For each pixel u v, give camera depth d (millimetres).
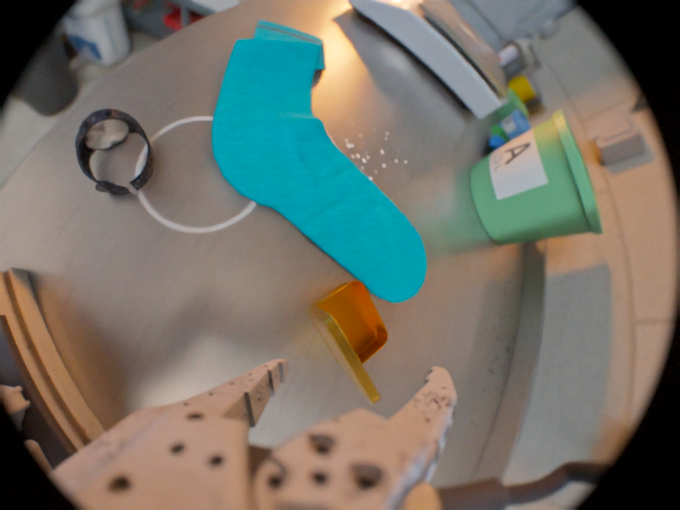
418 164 238
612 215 226
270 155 162
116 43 675
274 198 158
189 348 122
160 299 119
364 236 185
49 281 88
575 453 141
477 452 220
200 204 138
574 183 156
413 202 222
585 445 137
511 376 261
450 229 243
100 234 107
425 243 219
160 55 134
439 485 186
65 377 79
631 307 163
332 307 166
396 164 221
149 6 747
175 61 140
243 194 150
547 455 168
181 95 140
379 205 197
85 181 105
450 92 327
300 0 218
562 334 241
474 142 322
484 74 284
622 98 226
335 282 171
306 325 156
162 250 124
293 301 155
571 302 249
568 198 168
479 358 237
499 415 242
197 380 120
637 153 192
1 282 58
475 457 218
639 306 153
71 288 95
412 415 53
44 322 82
